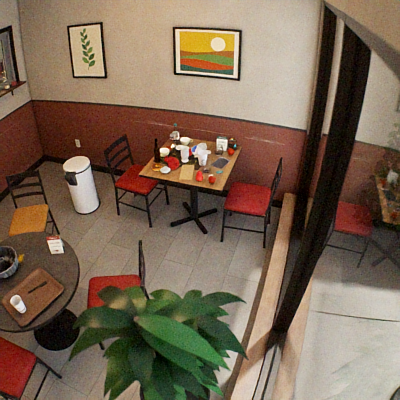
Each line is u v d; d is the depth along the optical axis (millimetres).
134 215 3499
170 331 736
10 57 3276
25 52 3425
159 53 2982
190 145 3234
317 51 2504
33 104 3893
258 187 3145
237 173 3523
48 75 3534
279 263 2566
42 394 1762
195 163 2959
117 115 3574
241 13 2519
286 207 3143
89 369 2024
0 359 1543
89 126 3799
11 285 1774
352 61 960
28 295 1727
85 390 1867
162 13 2720
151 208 3598
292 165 3248
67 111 3773
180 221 3377
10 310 1597
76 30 3050
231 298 1145
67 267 1951
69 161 3281
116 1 2751
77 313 2446
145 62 3084
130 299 814
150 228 3339
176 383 938
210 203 3673
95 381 1944
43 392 1779
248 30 2596
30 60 3477
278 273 2481
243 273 2864
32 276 1848
